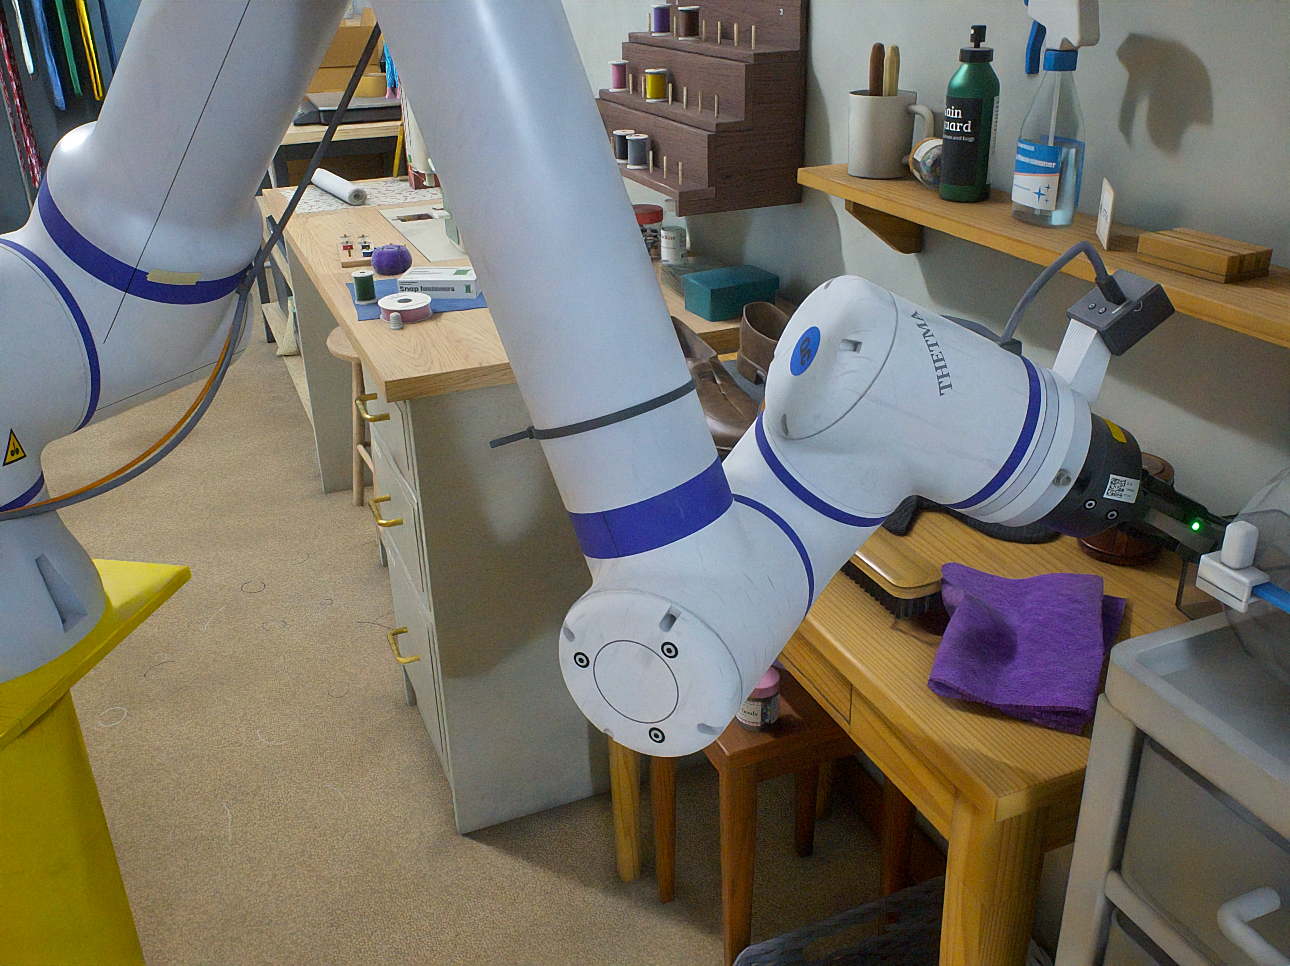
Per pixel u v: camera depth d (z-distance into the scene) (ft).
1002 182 4.146
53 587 2.905
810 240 5.455
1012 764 2.472
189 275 2.856
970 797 2.466
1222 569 1.886
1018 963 2.779
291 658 7.435
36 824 3.056
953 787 2.699
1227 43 3.194
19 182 16.630
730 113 5.292
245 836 5.958
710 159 5.190
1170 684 2.054
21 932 3.154
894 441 2.113
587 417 1.888
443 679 5.540
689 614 1.875
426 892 5.578
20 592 2.769
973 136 3.878
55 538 2.901
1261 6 3.079
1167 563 3.233
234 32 2.457
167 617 7.925
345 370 9.321
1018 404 2.153
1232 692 2.029
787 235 5.648
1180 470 3.627
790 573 2.120
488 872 5.688
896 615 2.994
